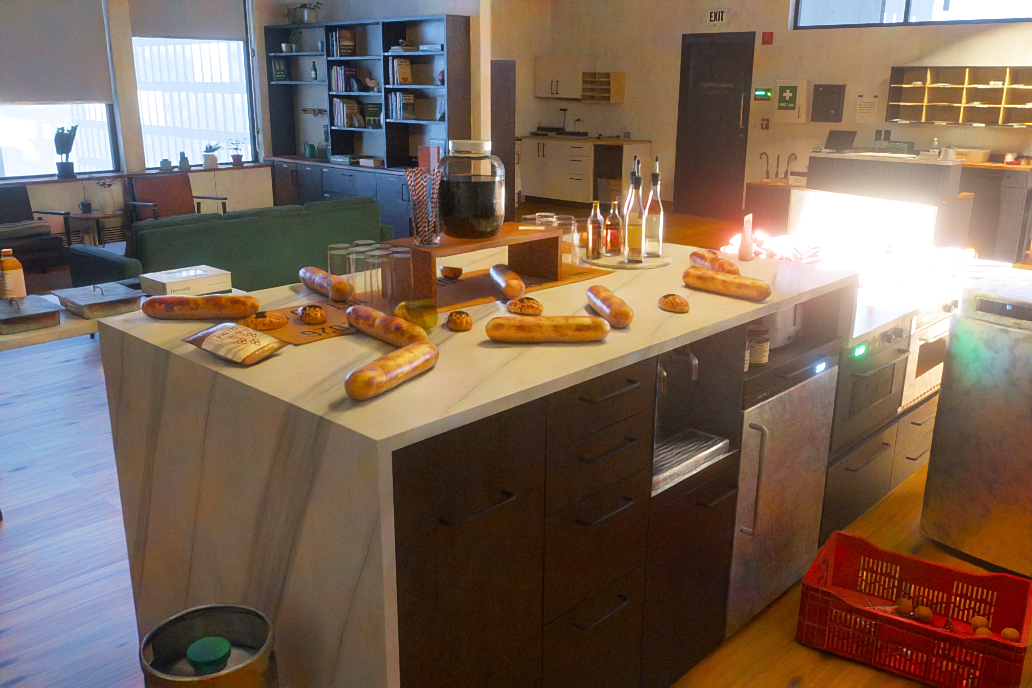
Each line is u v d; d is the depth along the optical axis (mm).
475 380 1816
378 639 1640
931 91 9028
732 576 2677
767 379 2585
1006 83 8435
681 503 2362
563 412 1911
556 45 12393
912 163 7385
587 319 2074
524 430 1828
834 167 7818
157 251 5349
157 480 2195
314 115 9381
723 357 2508
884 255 3979
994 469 3091
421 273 2351
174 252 5430
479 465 1748
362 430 1555
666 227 10529
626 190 11450
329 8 8981
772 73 10334
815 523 3070
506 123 8258
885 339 3207
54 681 2572
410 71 8172
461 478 1718
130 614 2895
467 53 7724
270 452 1776
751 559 2750
